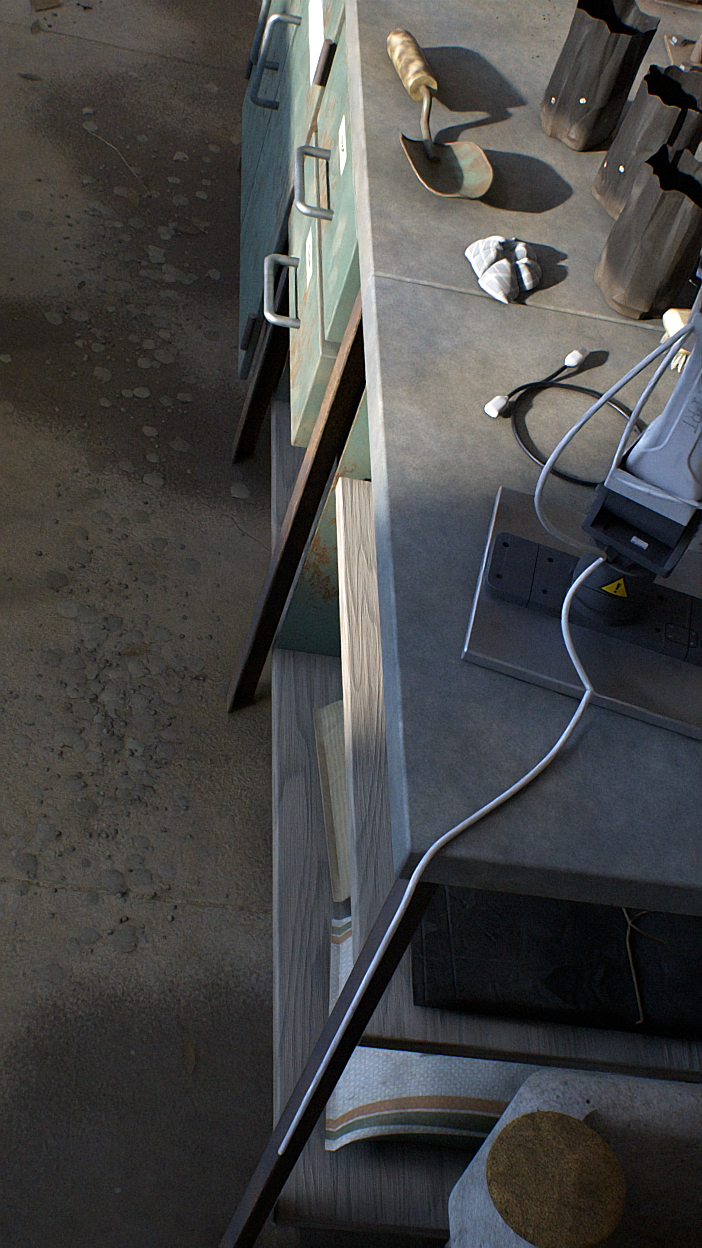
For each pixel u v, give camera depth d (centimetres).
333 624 234.1
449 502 161.6
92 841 225.5
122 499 265.9
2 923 214.7
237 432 275.2
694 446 140.0
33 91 327.9
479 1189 140.4
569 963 171.7
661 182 184.7
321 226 216.9
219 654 250.9
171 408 281.5
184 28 354.7
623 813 142.8
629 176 194.1
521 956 170.9
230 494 272.3
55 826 225.6
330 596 230.3
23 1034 206.1
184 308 298.2
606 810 142.5
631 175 193.9
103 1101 203.2
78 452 270.0
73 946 214.9
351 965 202.3
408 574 154.3
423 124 198.9
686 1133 135.7
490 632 150.3
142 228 309.6
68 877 221.2
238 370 270.4
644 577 149.5
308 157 234.8
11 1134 198.0
